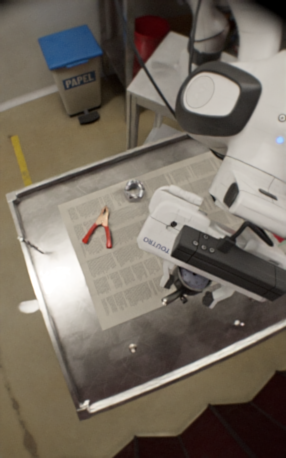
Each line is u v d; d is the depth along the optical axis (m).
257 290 0.248
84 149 1.597
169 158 0.629
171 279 0.349
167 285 0.350
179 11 1.427
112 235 0.586
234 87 0.234
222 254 0.241
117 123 1.640
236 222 0.593
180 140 0.641
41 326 1.366
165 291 0.559
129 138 1.109
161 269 0.569
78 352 0.531
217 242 0.249
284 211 0.216
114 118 1.649
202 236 0.249
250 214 0.215
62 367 0.506
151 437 1.219
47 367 1.320
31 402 1.280
